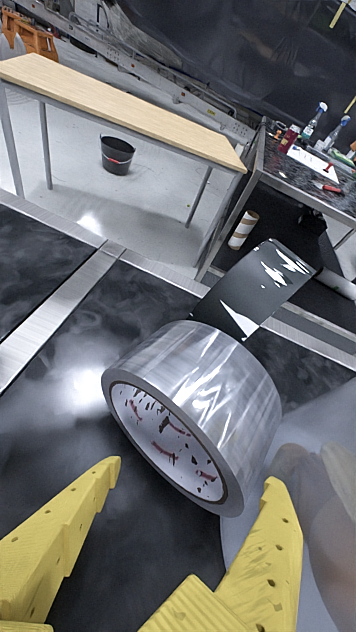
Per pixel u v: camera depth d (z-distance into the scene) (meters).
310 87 3.069
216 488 0.137
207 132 1.465
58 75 1.113
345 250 3.210
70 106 0.979
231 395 0.112
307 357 0.318
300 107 3.242
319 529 0.111
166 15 3.044
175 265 1.694
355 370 0.337
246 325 0.156
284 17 2.715
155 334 0.154
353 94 3.000
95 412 0.188
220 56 3.121
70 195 1.787
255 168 0.925
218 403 0.107
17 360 0.192
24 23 3.381
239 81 3.239
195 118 5.380
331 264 1.877
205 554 0.158
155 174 2.593
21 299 0.227
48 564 0.060
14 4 6.029
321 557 0.104
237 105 3.957
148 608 0.135
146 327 0.257
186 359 0.120
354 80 2.910
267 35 2.856
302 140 2.016
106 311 0.252
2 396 0.173
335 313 1.415
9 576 0.053
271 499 0.077
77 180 1.956
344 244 3.361
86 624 0.124
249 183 0.931
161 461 0.170
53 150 2.135
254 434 0.112
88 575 0.135
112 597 0.133
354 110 3.105
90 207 1.779
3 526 0.135
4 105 0.959
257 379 0.126
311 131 2.382
